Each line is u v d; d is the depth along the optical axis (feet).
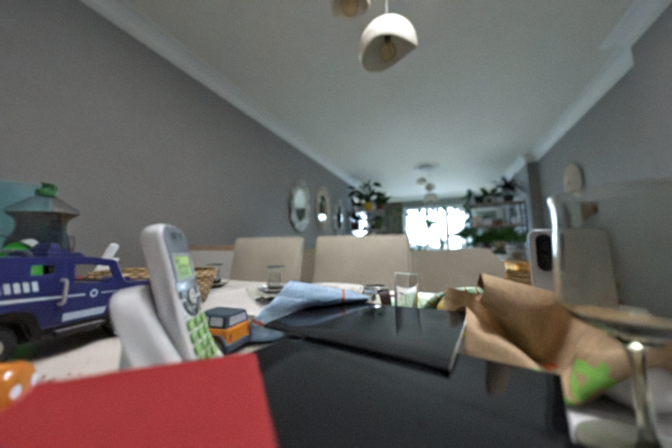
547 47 7.076
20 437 0.291
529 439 0.365
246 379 0.434
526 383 0.553
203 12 6.070
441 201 26.253
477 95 9.273
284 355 0.601
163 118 6.837
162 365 0.460
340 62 7.669
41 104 4.753
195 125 7.720
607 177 8.556
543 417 0.444
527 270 1.145
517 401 0.491
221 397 0.380
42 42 4.804
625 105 7.556
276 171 11.369
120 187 5.851
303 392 0.455
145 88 6.453
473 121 11.137
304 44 7.003
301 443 0.338
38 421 0.316
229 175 8.855
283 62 7.678
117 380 0.409
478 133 12.274
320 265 4.010
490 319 1.077
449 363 0.620
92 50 5.496
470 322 0.890
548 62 7.639
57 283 1.021
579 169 10.281
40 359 0.986
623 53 7.131
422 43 6.955
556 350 0.883
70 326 1.051
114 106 5.819
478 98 9.456
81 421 0.318
